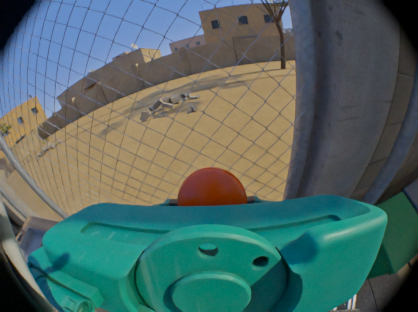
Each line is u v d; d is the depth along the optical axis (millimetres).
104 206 96
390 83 230
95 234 61
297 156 497
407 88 219
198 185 133
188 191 134
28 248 358
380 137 362
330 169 445
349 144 378
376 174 495
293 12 243
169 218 84
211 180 132
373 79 239
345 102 294
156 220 81
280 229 68
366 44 187
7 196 902
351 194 580
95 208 90
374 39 170
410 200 352
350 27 174
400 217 334
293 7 232
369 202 386
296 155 508
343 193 555
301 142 464
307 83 342
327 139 393
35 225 496
